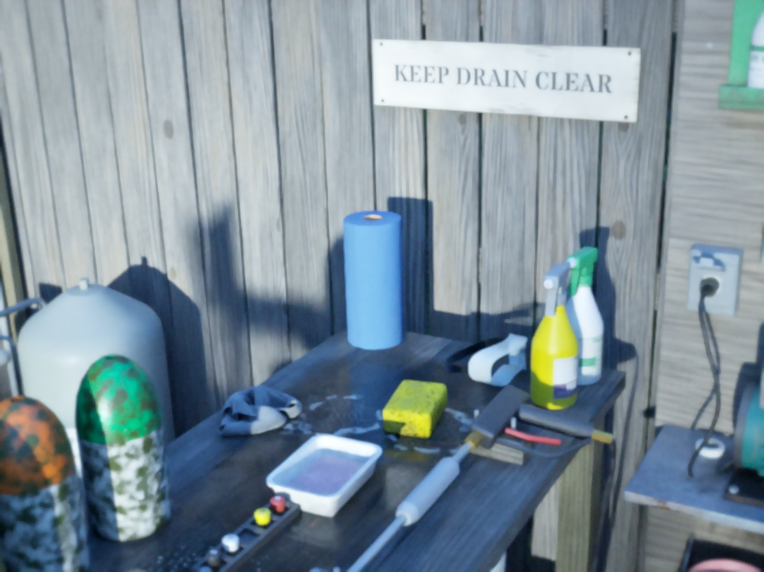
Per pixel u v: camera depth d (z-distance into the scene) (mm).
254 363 2819
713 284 1874
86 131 2863
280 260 2659
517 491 1624
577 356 1877
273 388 2015
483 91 2207
